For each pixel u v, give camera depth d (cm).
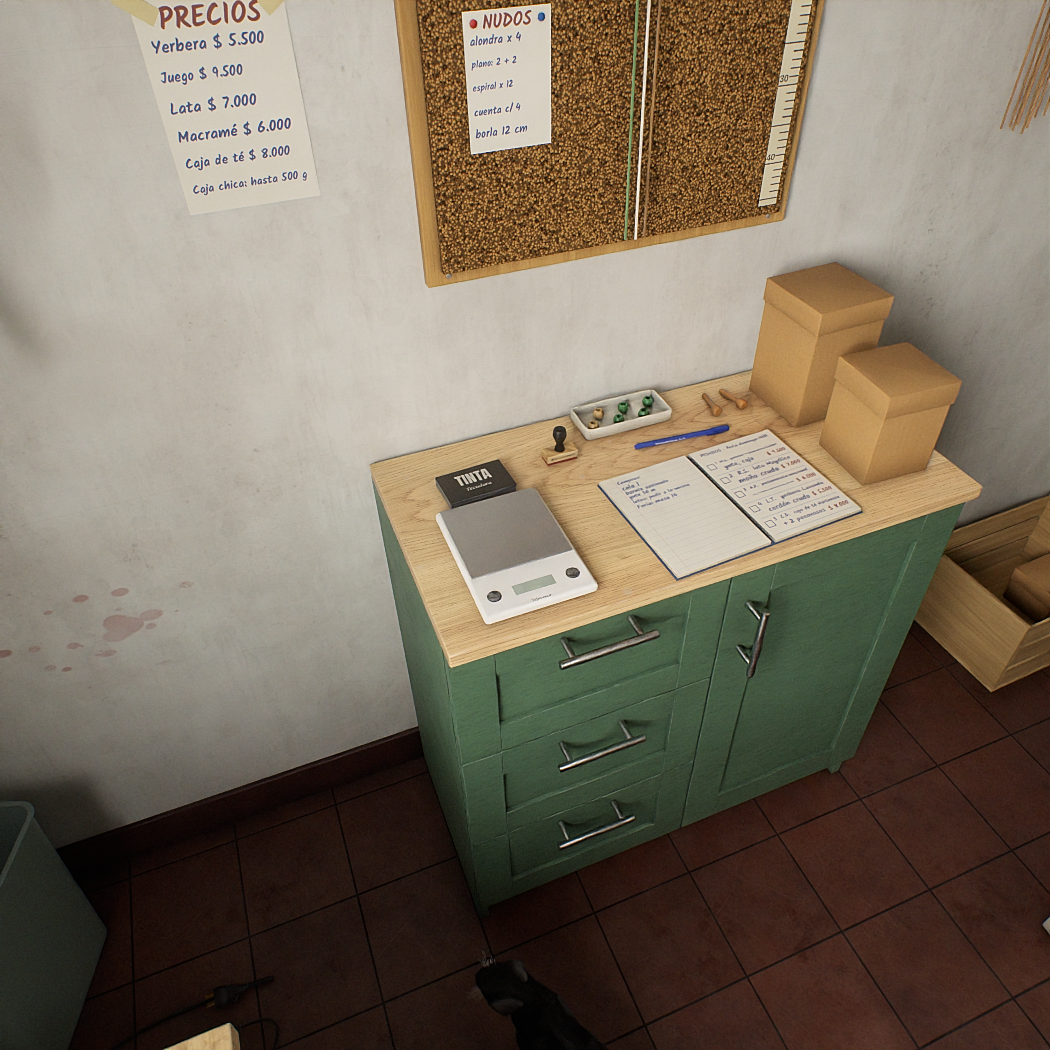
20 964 122.3
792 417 128.0
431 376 119.7
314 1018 139.2
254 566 129.0
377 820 165.9
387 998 141.3
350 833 163.9
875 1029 136.5
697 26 99.7
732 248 125.8
